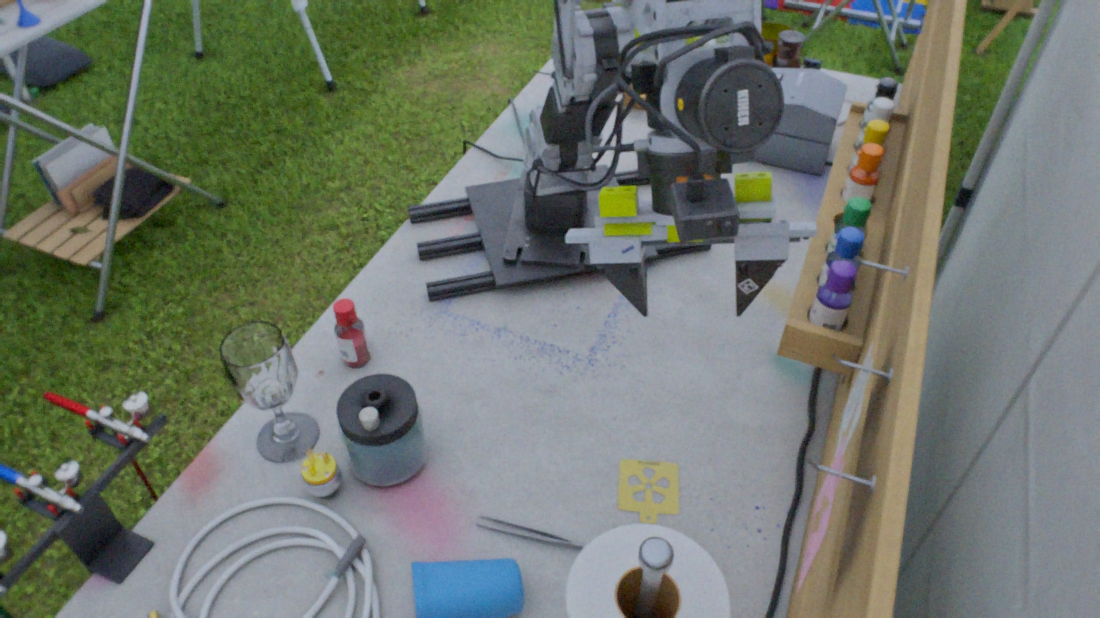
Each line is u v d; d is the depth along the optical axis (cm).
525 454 89.1
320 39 326.8
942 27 96.0
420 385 96.4
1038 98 133.7
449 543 81.3
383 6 349.1
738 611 76.0
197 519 83.4
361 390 83.8
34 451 178.0
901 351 53.2
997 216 138.5
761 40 54.0
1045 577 73.7
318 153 266.6
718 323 103.6
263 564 79.7
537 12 339.6
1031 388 93.4
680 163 60.8
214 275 223.0
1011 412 98.3
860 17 333.9
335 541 81.5
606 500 84.8
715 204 55.6
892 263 78.2
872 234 93.3
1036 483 82.9
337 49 317.3
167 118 283.5
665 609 56.6
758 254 63.3
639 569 54.3
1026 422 91.5
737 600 76.8
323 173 256.4
